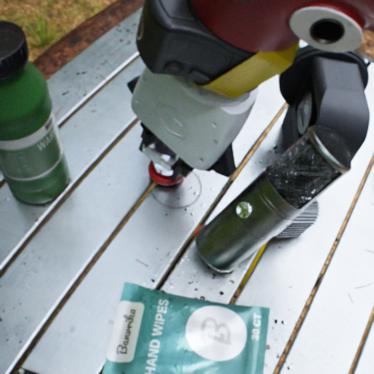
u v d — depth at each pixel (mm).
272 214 391
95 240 433
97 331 390
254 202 391
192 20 247
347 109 439
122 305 393
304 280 481
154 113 367
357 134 450
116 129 507
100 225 443
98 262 423
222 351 386
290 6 218
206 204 492
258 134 565
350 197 557
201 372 371
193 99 327
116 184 471
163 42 250
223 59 265
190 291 438
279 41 253
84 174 469
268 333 440
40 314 380
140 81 348
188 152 383
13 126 322
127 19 608
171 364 366
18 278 389
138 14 620
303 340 446
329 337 456
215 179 512
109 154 487
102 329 392
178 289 435
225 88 293
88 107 511
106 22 1361
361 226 539
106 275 419
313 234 514
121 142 500
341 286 490
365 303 488
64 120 495
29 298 384
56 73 522
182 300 401
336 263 503
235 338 398
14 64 287
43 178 400
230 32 243
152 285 429
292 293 469
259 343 414
